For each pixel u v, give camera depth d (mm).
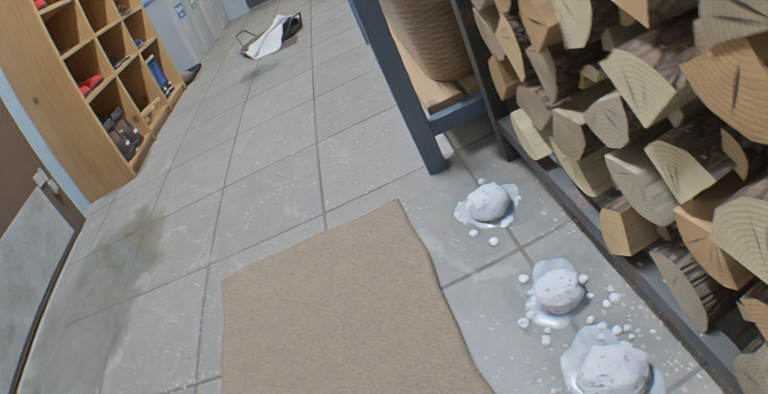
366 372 487
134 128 1382
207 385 501
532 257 592
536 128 596
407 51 1059
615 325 462
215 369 528
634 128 333
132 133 1359
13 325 561
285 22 2311
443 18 776
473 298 560
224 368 515
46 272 785
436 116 807
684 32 263
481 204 662
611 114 346
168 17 2184
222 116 1465
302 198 876
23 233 752
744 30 175
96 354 571
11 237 695
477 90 830
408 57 1040
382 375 478
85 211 1160
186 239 856
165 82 1854
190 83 2087
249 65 1934
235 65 2038
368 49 1546
